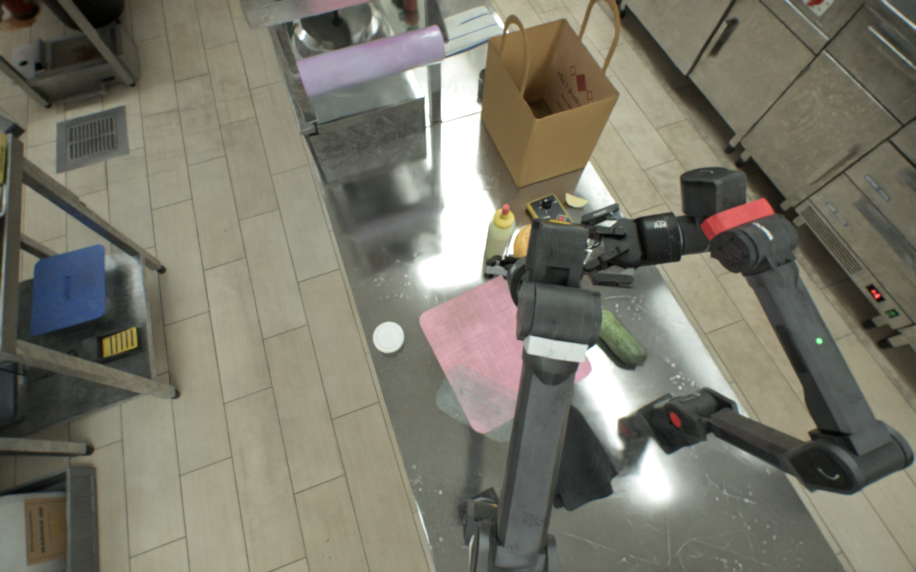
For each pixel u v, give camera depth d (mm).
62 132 2389
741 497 858
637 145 2314
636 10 2450
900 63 1422
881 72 1505
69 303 1658
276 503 1644
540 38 1090
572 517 847
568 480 848
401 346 988
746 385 1802
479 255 1080
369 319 1015
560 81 1173
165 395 1716
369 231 1111
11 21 2771
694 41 2153
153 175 2269
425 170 1187
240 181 2248
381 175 1182
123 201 2206
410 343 991
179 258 2070
